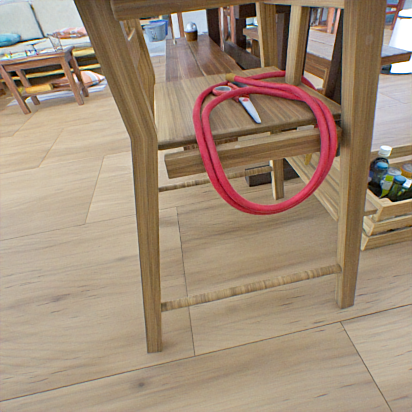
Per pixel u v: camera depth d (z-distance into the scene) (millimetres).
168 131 416
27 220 1137
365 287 742
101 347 687
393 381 568
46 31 3218
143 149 366
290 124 412
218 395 581
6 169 1531
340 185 480
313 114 413
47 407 596
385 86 1954
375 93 364
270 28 618
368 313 685
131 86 313
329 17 3467
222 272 832
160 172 1329
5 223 1136
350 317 682
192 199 1134
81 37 3011
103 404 589
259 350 644
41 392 621
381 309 690
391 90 1880
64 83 2333
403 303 696
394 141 1336
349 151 414
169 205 1118
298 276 596
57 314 774
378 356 608
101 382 624
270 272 814
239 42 2058
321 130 393
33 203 1232
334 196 576
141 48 591
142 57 603
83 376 638
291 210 1018
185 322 718
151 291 530
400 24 1970
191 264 868
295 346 643
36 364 671
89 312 769
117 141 1669
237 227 978
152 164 381
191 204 1108
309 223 956
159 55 3860
